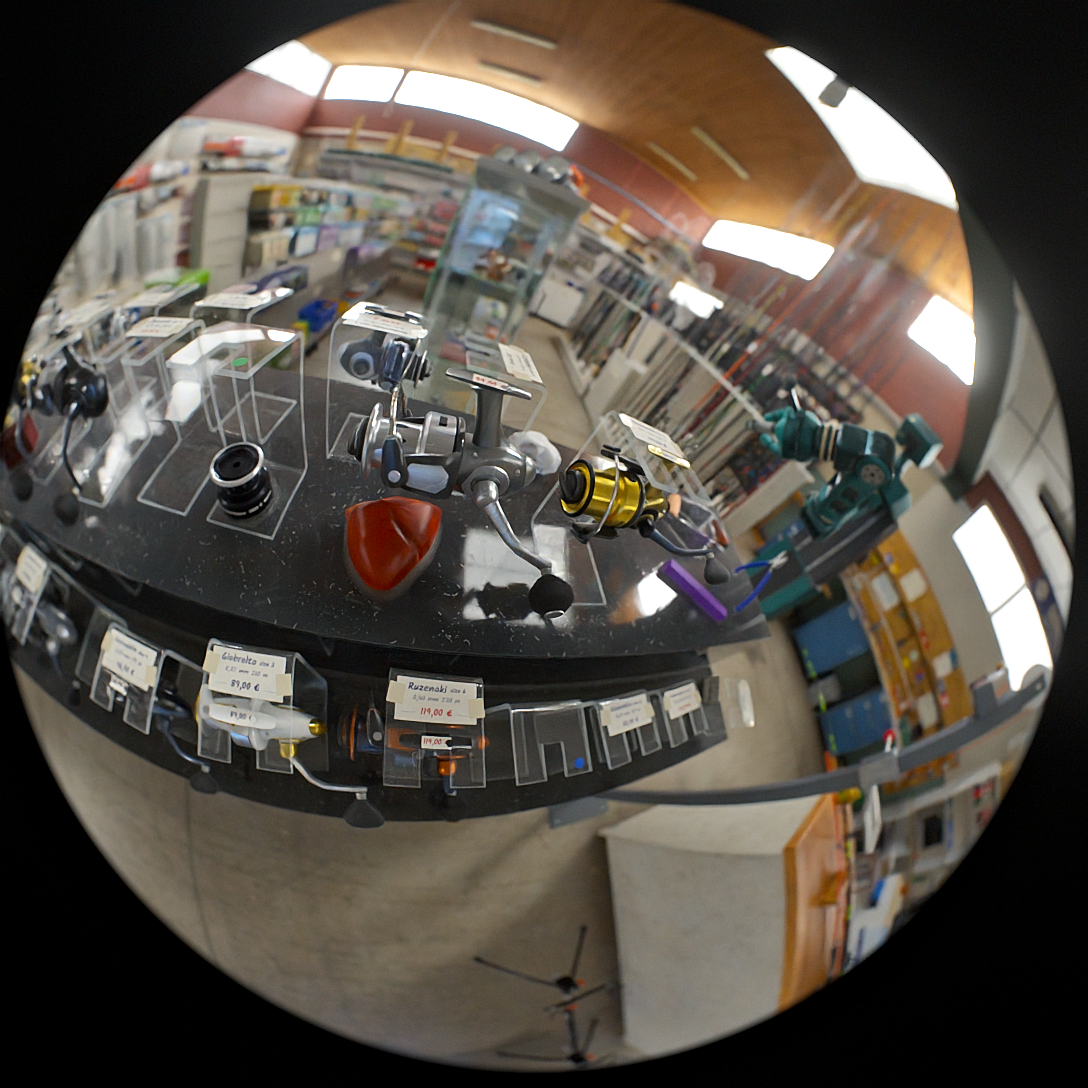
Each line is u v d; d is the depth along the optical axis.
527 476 0.262
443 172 2.878
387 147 2.375
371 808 0.182
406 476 0.188
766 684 1.999
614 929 0.587
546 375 3.431
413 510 0.282
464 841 0.743
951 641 1.094
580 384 3.510
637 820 0.961
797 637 2.557
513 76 1.594
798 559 0.851
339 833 0.580
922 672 1.329
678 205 4.481
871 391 2.131
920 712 1.178
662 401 2.270
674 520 0.566
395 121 2.391
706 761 1.345
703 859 0.510
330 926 0.303
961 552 1.170
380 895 0.480
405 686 0.229
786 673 2.241
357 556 0.244
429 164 2.690
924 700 1.188
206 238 0.440
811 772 1.592
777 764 1.517
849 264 2.079
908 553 1.808
